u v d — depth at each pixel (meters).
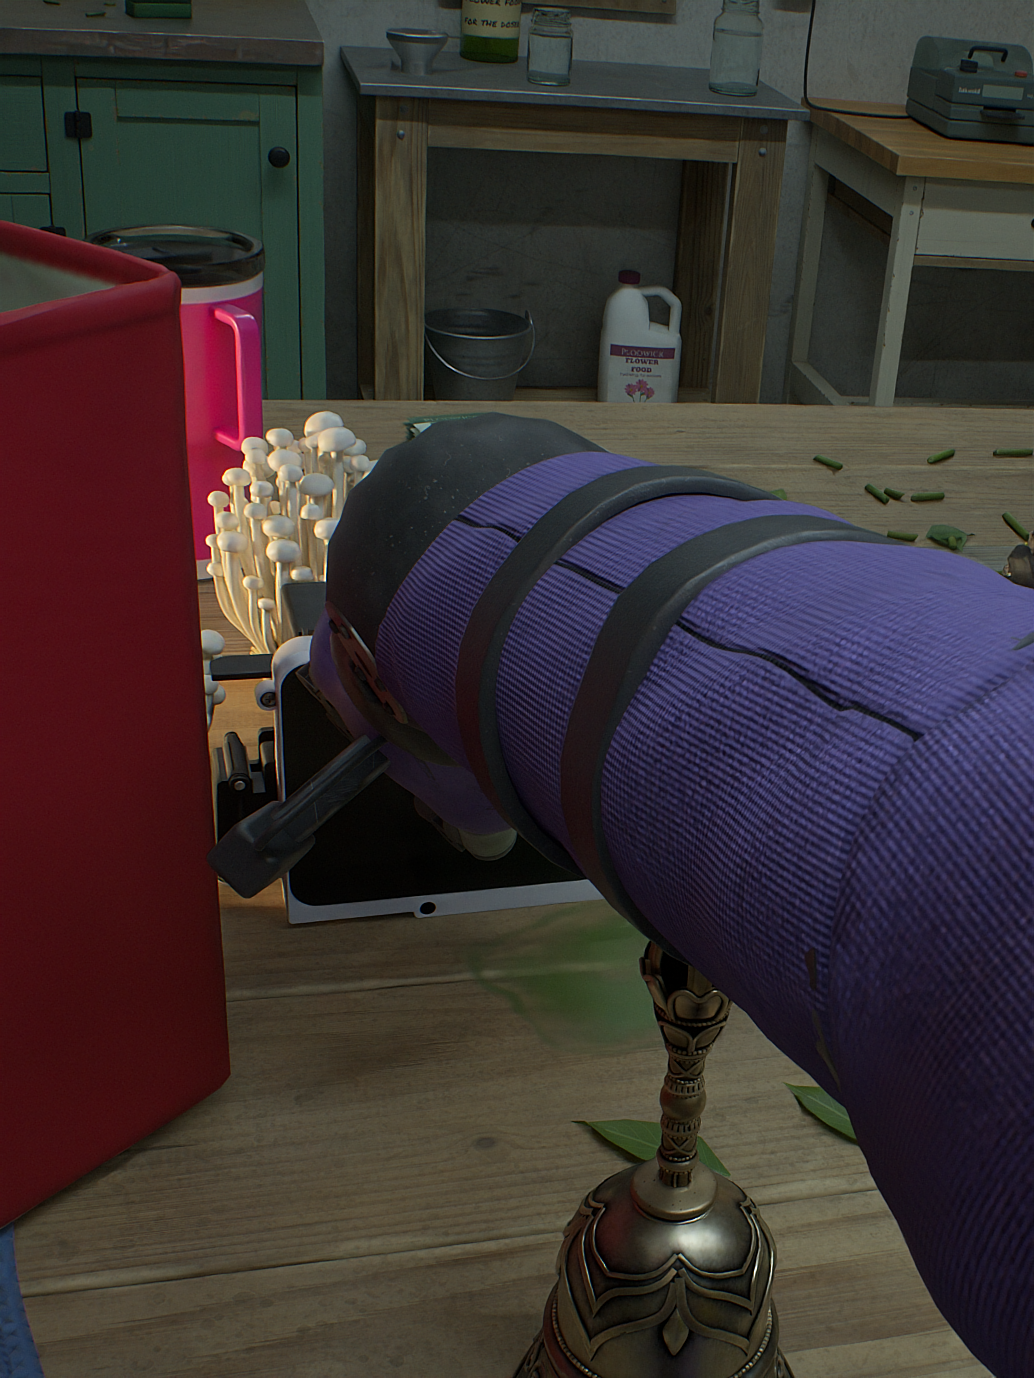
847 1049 0.194
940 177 3.140
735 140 3.180
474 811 0.526
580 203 3.551
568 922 0.731
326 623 0.516
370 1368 0.521
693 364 3.768
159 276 0.467
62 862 0.504
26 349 0.430
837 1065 0.198
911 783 0.186
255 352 0.881
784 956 0.209
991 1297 0.172
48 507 0.454
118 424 0.465
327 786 0.488
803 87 3.560
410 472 0.369
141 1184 0.573
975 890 0.178
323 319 2.941
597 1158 0.612
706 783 0.230
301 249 2.868
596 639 0.262
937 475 1.264
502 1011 0.675
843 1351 0.550
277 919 0.708
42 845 0.495
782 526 0.260
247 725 0.839
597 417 1.285
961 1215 0.172
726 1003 0.425
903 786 0.187
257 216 2.823
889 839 0.186
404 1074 0.637
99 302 0.444
